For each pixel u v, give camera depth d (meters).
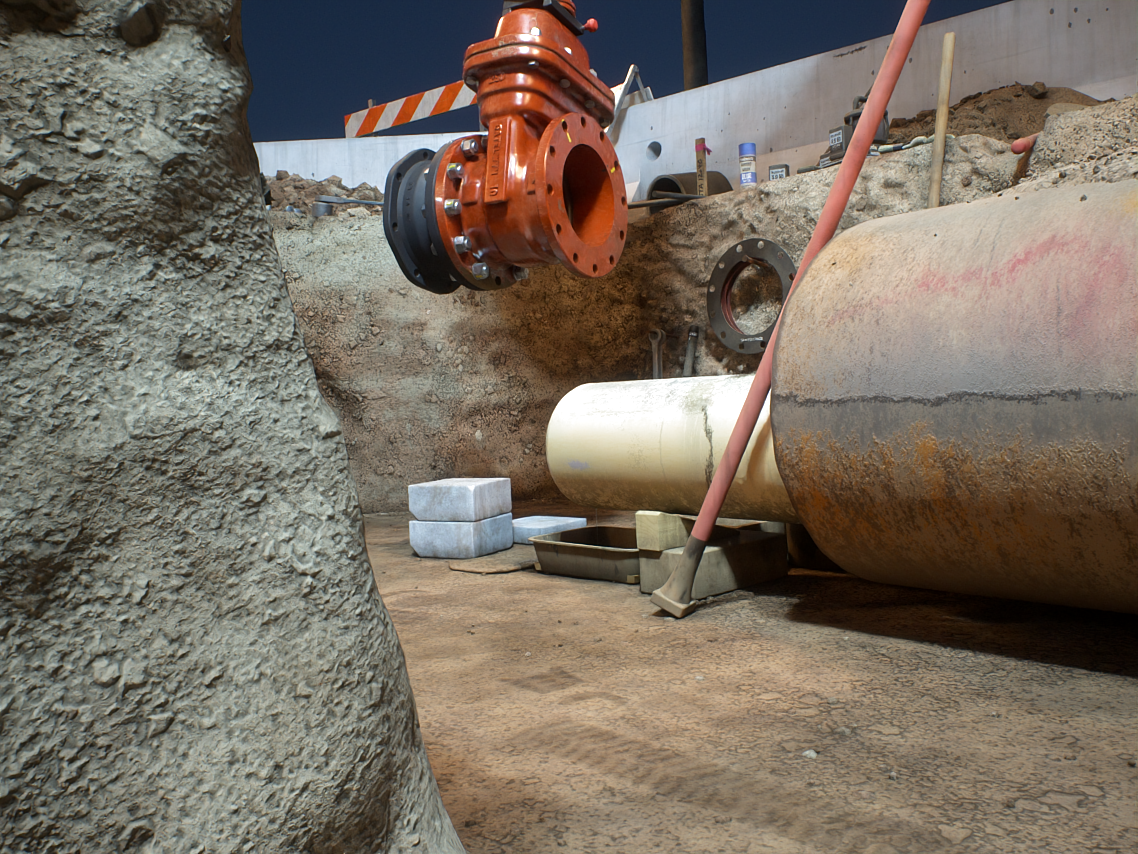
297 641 0.479
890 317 1.354
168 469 0.436
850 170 1.532
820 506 1.467
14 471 0.391
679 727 1.155
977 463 1.257
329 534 0.508
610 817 0.920
